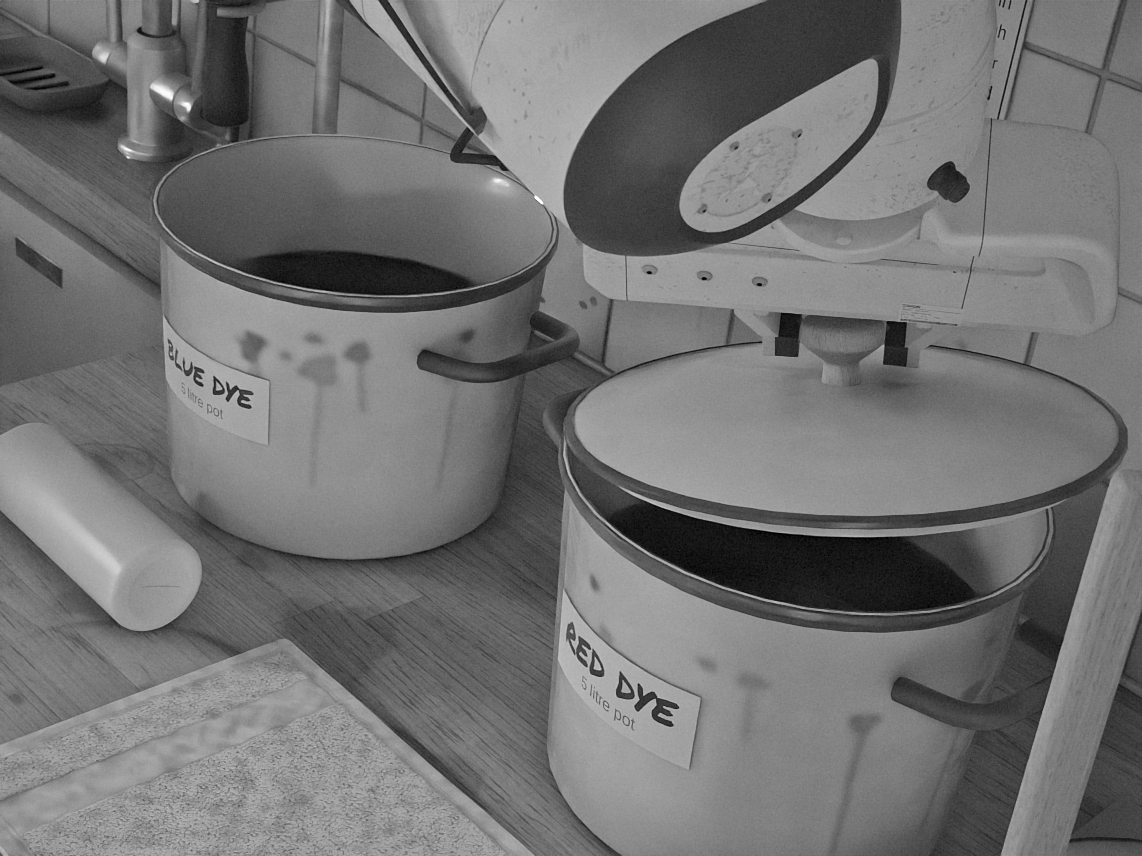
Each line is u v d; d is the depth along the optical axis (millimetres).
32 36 1669
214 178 1122
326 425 1018
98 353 1485
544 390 1270
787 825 839
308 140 1156
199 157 1109
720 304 753
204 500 1076
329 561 1066
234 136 1495
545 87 527
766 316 778
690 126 517
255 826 867
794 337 783
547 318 1045
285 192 1162
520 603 1052
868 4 533
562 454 860
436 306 989
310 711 942
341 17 1350
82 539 982
